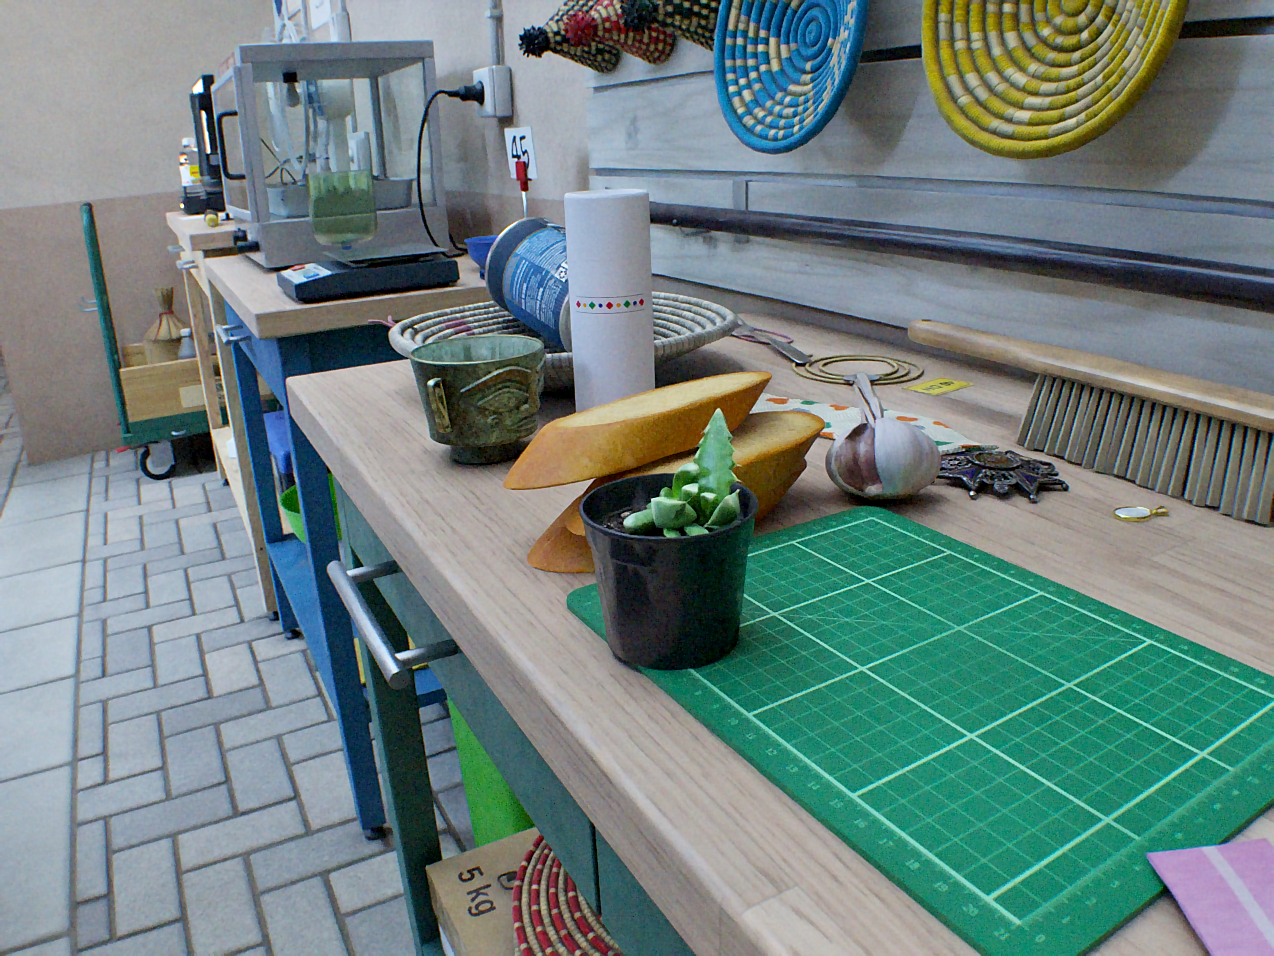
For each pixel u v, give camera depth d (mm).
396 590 663
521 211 1573
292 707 1841
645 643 331
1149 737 285
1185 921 218
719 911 239
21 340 3271
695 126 1036
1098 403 528
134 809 1547
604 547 322
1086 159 624
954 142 723
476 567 427
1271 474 435
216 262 1755
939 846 245
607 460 411
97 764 1659
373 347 1262
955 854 242
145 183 3335
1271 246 526
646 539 310
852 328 906
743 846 253
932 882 233
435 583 442
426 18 1819
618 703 321
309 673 1963
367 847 1459
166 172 3360
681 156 1073
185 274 2840
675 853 256
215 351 3634
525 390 547
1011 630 352
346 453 597
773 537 442
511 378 534
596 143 1249
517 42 1459
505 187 1617
